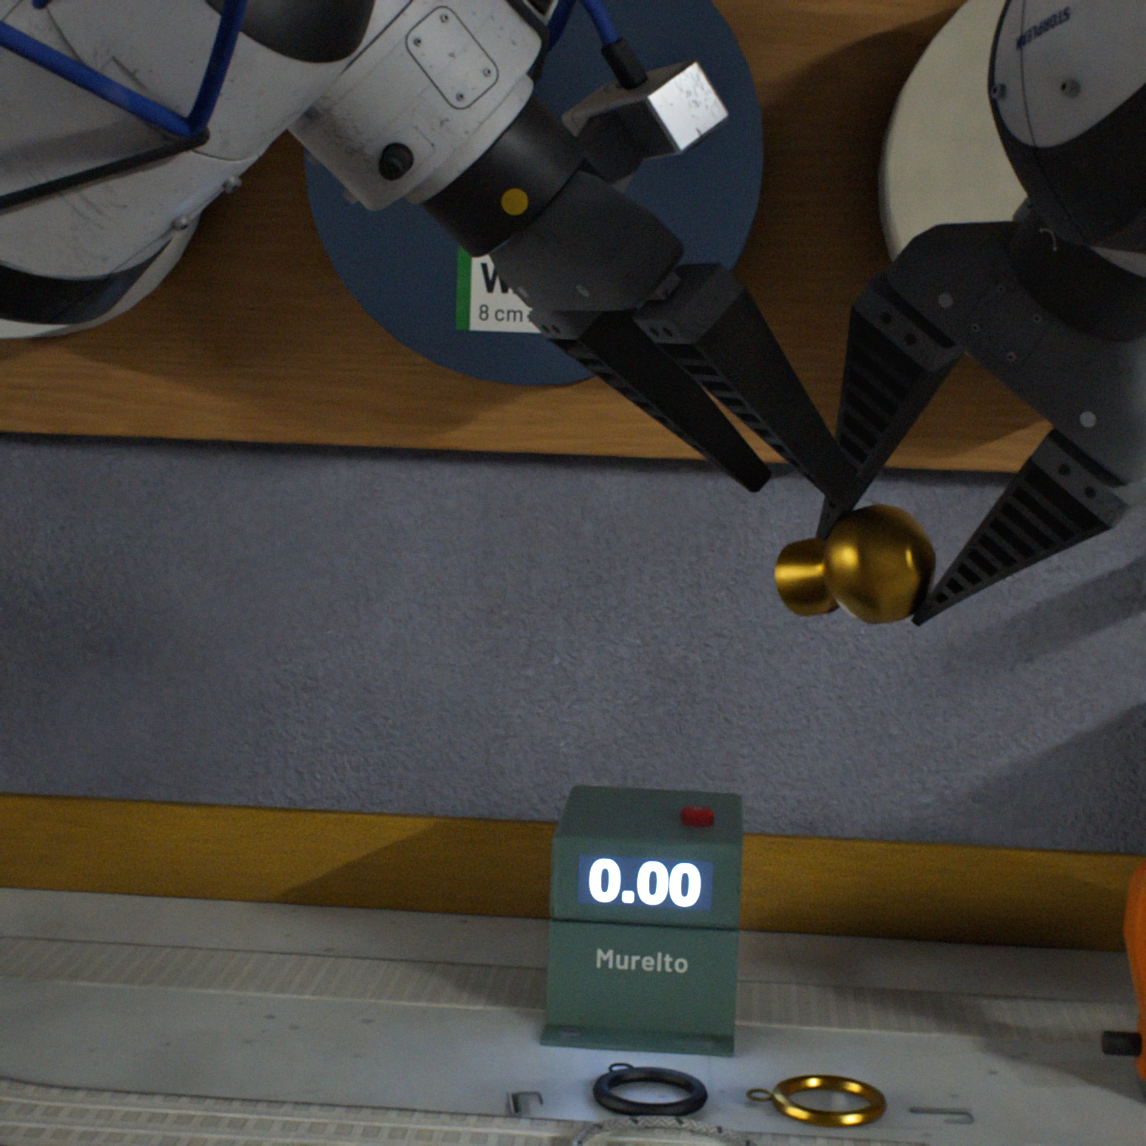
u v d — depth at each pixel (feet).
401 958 4.025
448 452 4.288
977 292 2.483
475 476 4.289
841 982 3.974
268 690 4.379
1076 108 1.779
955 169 3.684
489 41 2.399
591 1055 3.541
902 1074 3.504
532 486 4.282
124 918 4.218
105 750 4.423
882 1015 3.788
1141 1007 3.414
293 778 4.398
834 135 4.053
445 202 2.492
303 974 3.904
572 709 4.332
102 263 2.252
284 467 4.319
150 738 4.412
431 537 4.312
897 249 3.777
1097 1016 3.823
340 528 4.325
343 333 4.176
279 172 4.147
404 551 4.320
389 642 4.346
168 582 4.368
